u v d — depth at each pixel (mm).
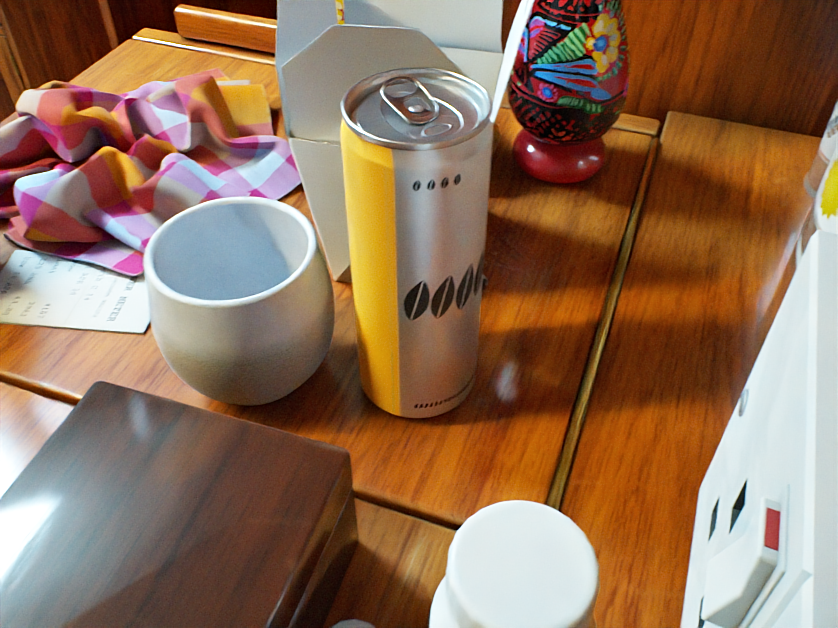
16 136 493
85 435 296
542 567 221
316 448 292
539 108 481
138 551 262
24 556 261
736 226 491
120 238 466
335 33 331
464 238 308
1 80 1606
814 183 510
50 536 266
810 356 126
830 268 140
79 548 263
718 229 489
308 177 396
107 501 276
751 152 550
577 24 450
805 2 512
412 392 362
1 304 438
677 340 421
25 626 244
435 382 359
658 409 388
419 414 373
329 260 441
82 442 294
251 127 563
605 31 454
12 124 490
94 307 437
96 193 481
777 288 450
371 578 325
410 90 306
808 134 568
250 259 406
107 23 778
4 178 489
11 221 481
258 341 337
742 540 125
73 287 449
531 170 519
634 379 402
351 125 281
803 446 115
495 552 225
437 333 337
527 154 519
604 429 379
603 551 333
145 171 511
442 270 313
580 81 465
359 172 289
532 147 518
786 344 145
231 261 404
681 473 361
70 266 462
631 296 446
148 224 473
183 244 377
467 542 227
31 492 278
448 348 347
